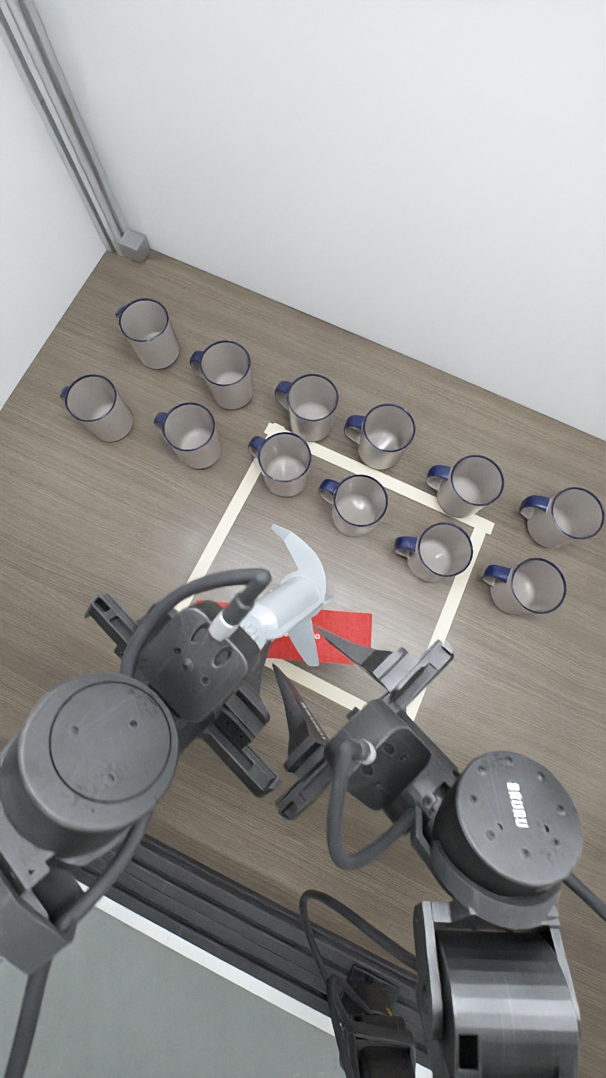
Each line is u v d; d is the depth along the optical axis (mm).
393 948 312
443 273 678
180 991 1316
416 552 725
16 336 818
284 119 571
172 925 657
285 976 651
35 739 175
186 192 751
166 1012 1305
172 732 207
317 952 488
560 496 769
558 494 733
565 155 476
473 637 781
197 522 817
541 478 838
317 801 729
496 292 667
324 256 749
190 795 729
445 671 770
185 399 864
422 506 826
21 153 681
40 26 587
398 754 260
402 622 785
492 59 431
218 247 839
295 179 643
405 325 812
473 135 497
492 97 458
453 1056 223
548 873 220
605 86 412
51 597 789
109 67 607
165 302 905
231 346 793
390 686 338
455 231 609
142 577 797
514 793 244
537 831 232
